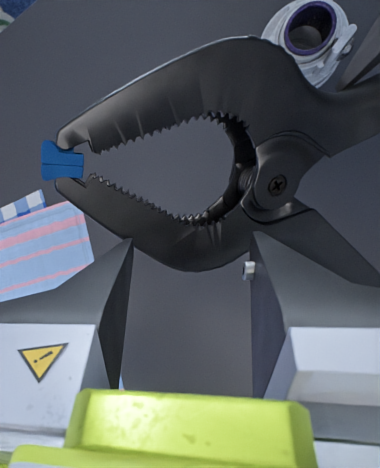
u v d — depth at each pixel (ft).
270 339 0.287
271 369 0.280
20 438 0.233
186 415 0.171
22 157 1.107
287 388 0.237
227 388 1.070
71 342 0.268
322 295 0.267
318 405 0.236
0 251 1.161
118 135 0.391
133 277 1.084
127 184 1.047
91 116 0.381
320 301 0.260
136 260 1.074
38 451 0.182
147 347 1.107
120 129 0.388
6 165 1.123
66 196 0.422
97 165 1.058
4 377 0.260
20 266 1.152
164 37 0.966
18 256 1.149
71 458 0.176
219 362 1.064
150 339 1.101
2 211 1.143
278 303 0.267
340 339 0.225
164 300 1.073
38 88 1.063
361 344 0.220
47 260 1.128
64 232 1.104
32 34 1.044
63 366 0.256
